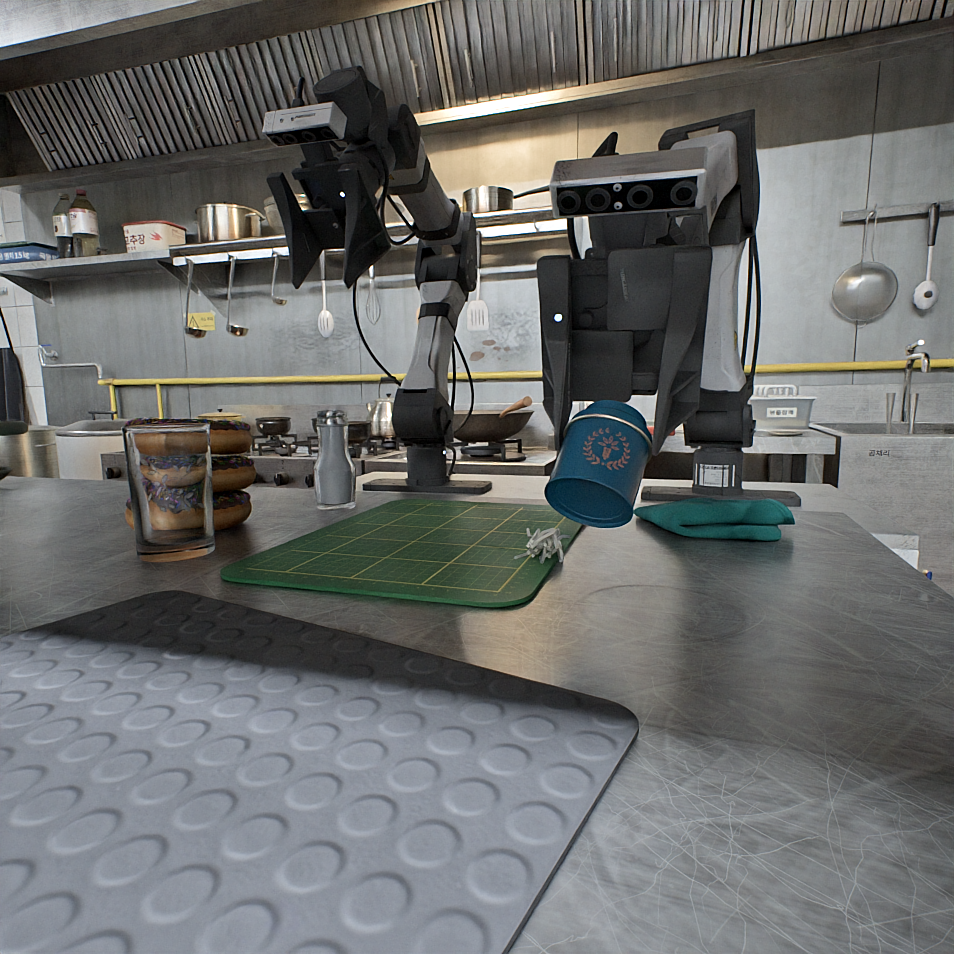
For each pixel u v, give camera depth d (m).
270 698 0.246
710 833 0.173
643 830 0.175
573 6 2.017
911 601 0.355
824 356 2.078
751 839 0.171
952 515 1.437
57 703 0.246
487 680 0.258
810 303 2.070
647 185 0.363
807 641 0.301
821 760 0.207
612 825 0.177
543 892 0.153
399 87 2.298
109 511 0.659
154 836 0.172
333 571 0.415
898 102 1.928
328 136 0.652
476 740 0.214
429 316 0.973
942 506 1.441
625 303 0.395
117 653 0.291
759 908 0.149
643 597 0.365
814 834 0.173
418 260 1.014
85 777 0.199
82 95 2.669
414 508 0.632
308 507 0.665
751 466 2.194
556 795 0.185
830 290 2.047
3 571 0.442
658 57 2.039
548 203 2.293
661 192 0.365
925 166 1.928
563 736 0.216
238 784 0.193
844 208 2.006
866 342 2.035
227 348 2.830
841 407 2.012
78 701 0.247
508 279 2.378
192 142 2.651
